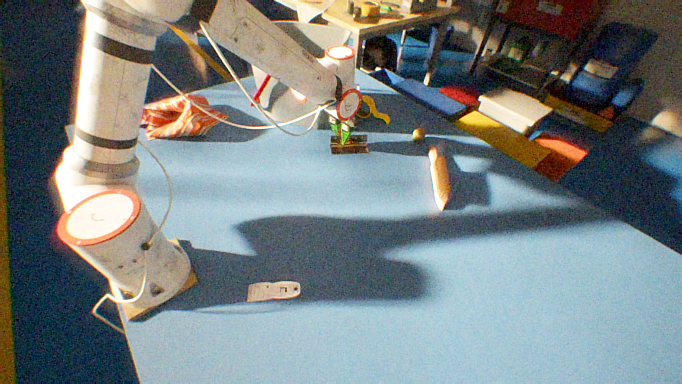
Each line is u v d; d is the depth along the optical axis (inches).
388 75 91.54
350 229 29.51
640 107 108.07
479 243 29.23
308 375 20.51
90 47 16.98
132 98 19.14
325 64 28.21
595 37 109.49
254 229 28.83
